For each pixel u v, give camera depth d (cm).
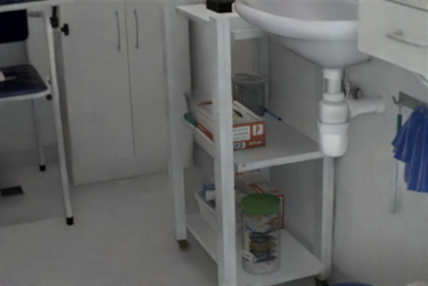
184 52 299.5
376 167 185.5
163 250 246.9
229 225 197.0
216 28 180.0
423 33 119.0
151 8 289.4
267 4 179.8
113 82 292.7
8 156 316.9
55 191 296.6
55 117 256.3
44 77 313.6
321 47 151.7
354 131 193.4
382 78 176.9
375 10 131.5
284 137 208.0
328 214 207.4
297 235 234.1
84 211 277.8
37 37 307.5
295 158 194.8
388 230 183.9
